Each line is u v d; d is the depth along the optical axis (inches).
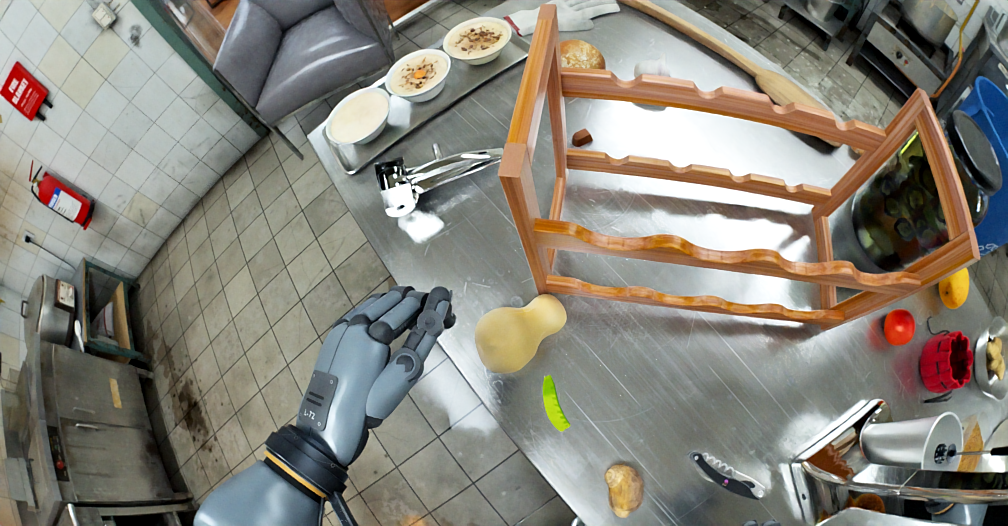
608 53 25.07
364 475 47.69
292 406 52.80
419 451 48.04
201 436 53.05
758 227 19.05
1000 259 36.50
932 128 7.94
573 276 19.86
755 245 18.75
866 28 48.26
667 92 13.90
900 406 13.66
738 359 16.96
